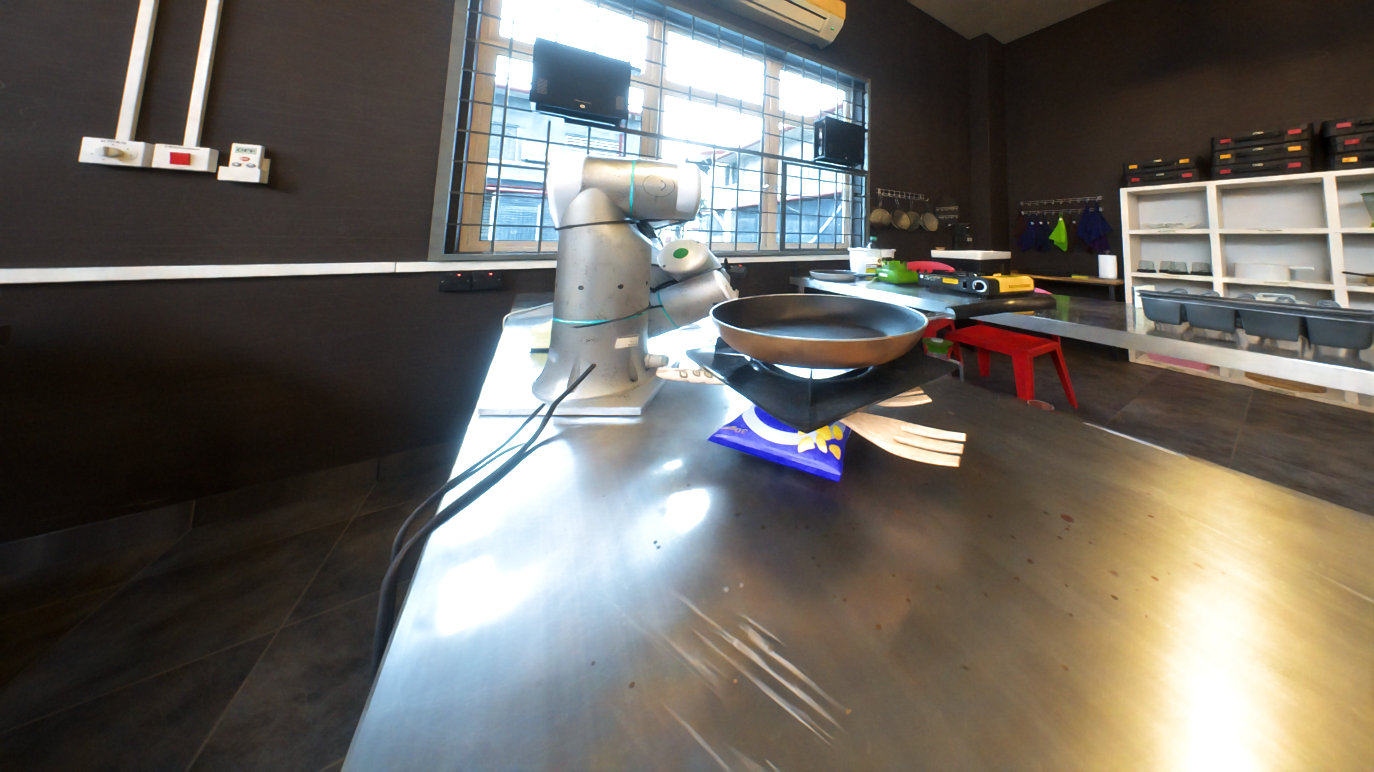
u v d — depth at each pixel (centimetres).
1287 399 187.5
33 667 65.2
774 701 16.0
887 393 33.6
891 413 43.0
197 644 69.2
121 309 92.2
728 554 23.5
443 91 129.8
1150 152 266.5
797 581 21.7
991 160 329.9
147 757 54.3
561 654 17.7
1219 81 241.3
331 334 111.8
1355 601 21.0
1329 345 70.4
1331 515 27.7
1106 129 288.3
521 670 17.1
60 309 87.7
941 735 15.0
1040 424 40.9
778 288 208.4
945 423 40.8
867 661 17.6
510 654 17.7
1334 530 26.2
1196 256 243.8
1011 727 15.3
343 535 94.6
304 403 108.1
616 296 46.9
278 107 108.3
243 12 105.5
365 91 118.7
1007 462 33.7
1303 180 200.0
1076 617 19.8
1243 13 234.8
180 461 95.8
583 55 140.5
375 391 116.5
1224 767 14.2
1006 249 337.6
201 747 55.4
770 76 208.6
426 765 14.0
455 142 129.4
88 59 91.4
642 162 51.1
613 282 46.8
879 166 265.4
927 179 299.5
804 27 214.8
